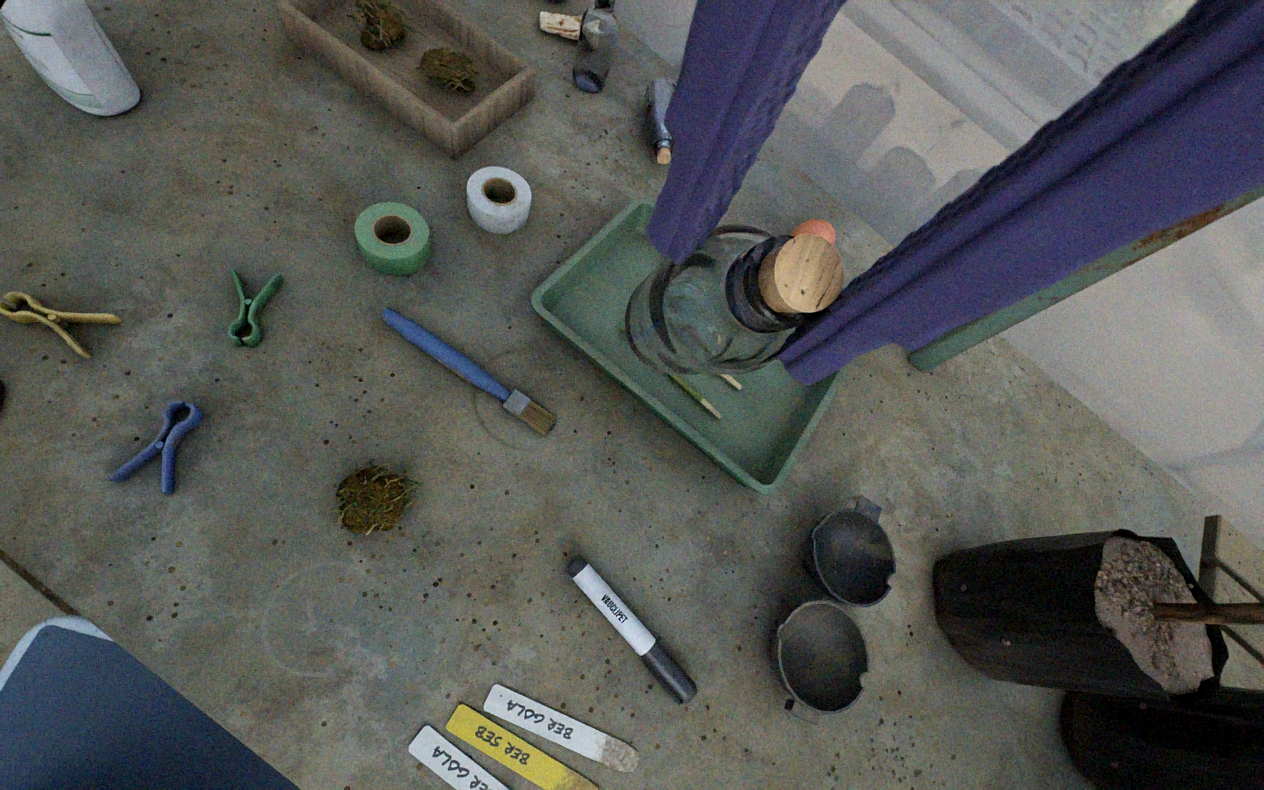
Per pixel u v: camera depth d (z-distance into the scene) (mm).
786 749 401
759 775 389
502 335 449
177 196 409
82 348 349
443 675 353
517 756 348
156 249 392
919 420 552
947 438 554
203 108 440
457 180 488
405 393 409
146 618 318
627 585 408
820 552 459
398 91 463
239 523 349
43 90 407
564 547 405
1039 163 56
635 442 451
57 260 370
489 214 458
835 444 510
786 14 63
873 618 459
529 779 345
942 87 571
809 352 110
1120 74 55
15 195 376
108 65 388
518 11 586
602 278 492
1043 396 621
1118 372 681
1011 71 528
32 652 699
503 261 473
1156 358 642
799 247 99
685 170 95
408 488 368
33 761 664
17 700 679
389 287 434
